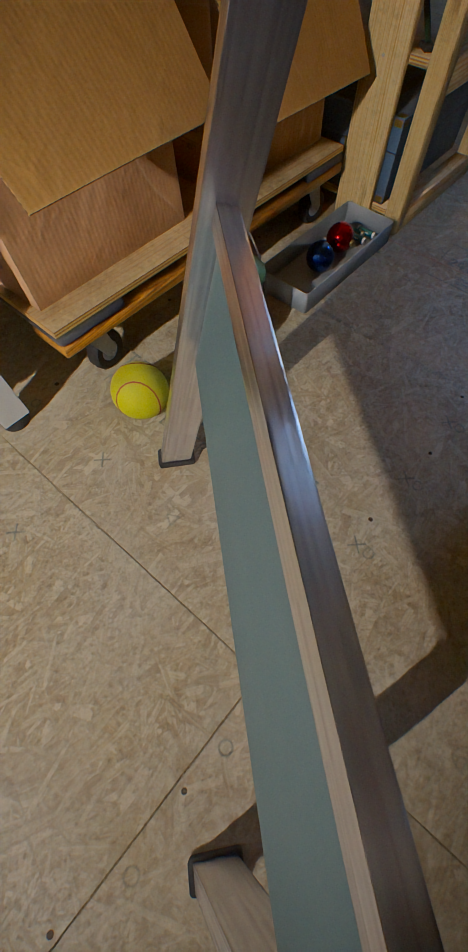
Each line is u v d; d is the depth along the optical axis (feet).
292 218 3.254
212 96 0.875
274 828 0.799
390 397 2.402
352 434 2.272
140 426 2.274
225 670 1.697
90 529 1.981
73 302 2.008
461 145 3.431
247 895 1.089
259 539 0.851
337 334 2.643
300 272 2.915
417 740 1.591
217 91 0.846
